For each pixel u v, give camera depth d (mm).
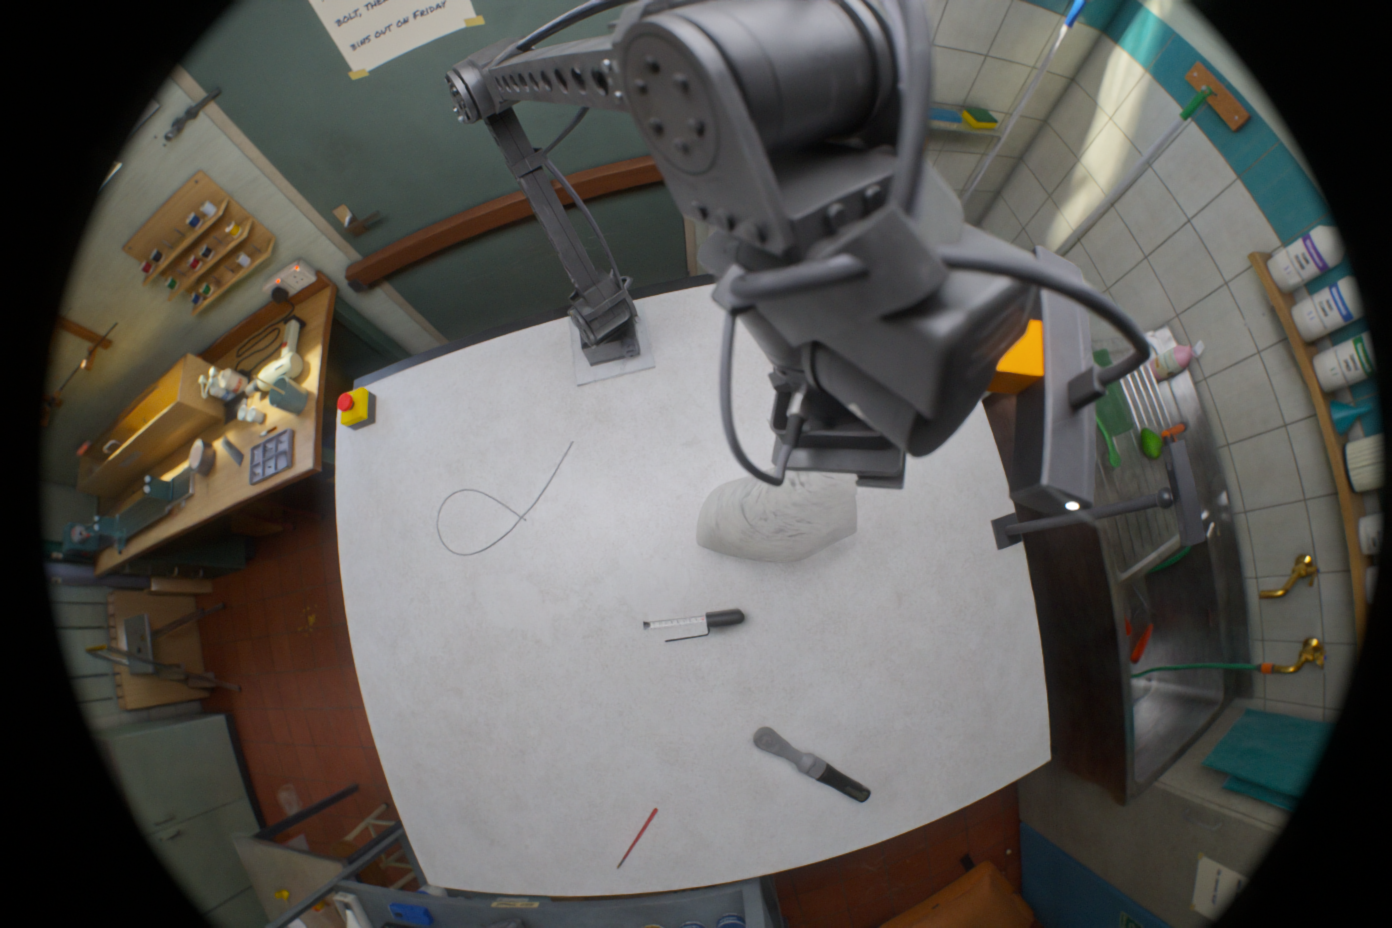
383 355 1365
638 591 730
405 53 485
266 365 898
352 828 1318
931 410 110
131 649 916
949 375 98
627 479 768
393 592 721
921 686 692
